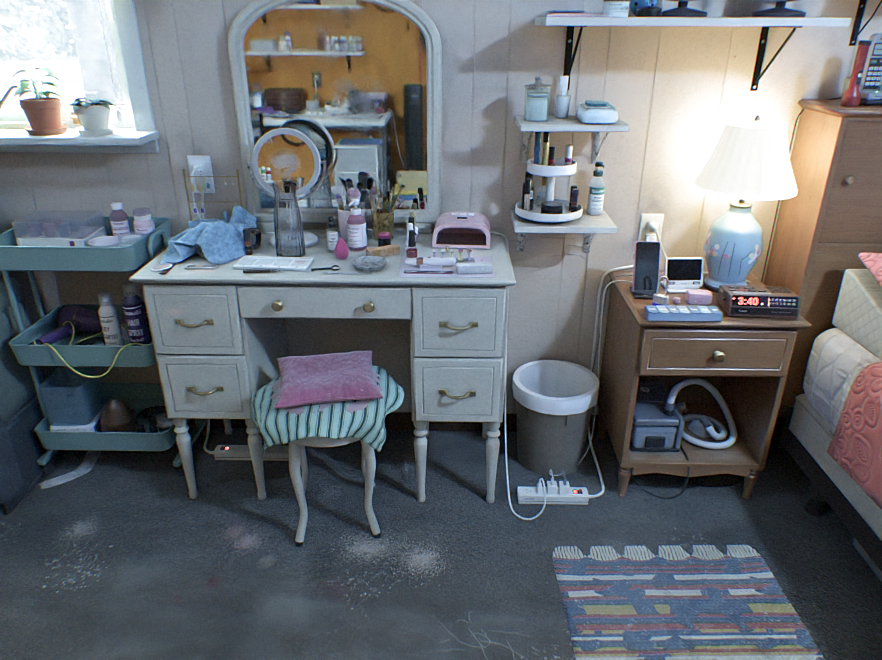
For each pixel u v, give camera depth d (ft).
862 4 6.025
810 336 6.579
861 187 5.984
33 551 6.166
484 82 6.377
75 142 6.236
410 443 7.756
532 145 6.612
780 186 5.871
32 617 5.484
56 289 7.356
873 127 5.769
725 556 6.108
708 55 6.239
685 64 6.275
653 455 6.785
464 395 6.170
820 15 6.081
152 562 6.044
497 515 6.628
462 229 6.713
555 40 6.212
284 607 5.583
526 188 6.311
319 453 7.573
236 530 6.425
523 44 6.231
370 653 5.178
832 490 6.005
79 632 5.350
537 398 6.767
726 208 6.834
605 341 7.397
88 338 7.064
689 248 7.018
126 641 5.274
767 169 5.849
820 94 6.361
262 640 5.285
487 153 6.653
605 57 6.264
